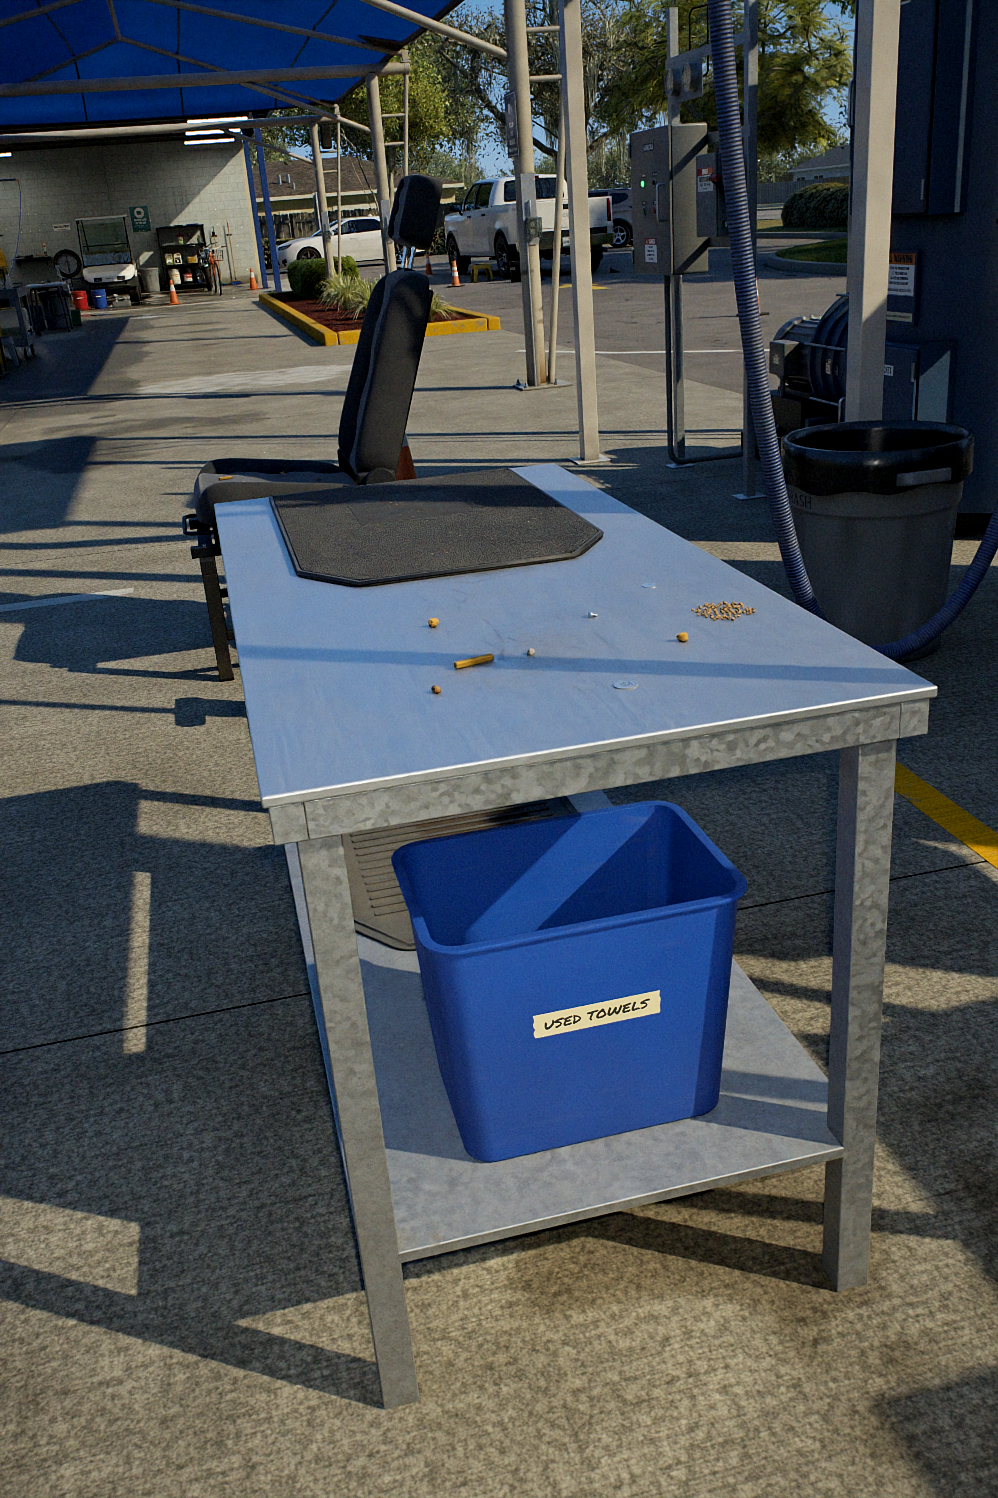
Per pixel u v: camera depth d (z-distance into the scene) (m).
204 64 17.579
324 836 1.088
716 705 1.171
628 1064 1.399
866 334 3.598
